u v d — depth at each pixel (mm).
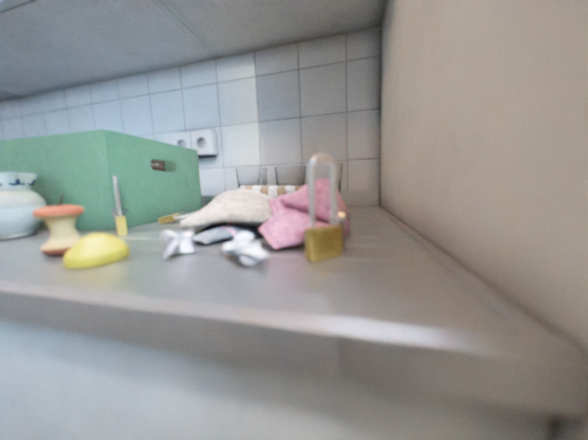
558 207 109
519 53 132
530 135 125
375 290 157
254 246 218
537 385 97
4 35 597
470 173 185
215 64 748
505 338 102
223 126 769
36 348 207
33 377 215
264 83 716
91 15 541
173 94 801
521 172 131
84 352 191
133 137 463
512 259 139
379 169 671
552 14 111
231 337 133
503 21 145
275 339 126
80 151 420
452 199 216
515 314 119
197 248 282
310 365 123
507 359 98
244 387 154
